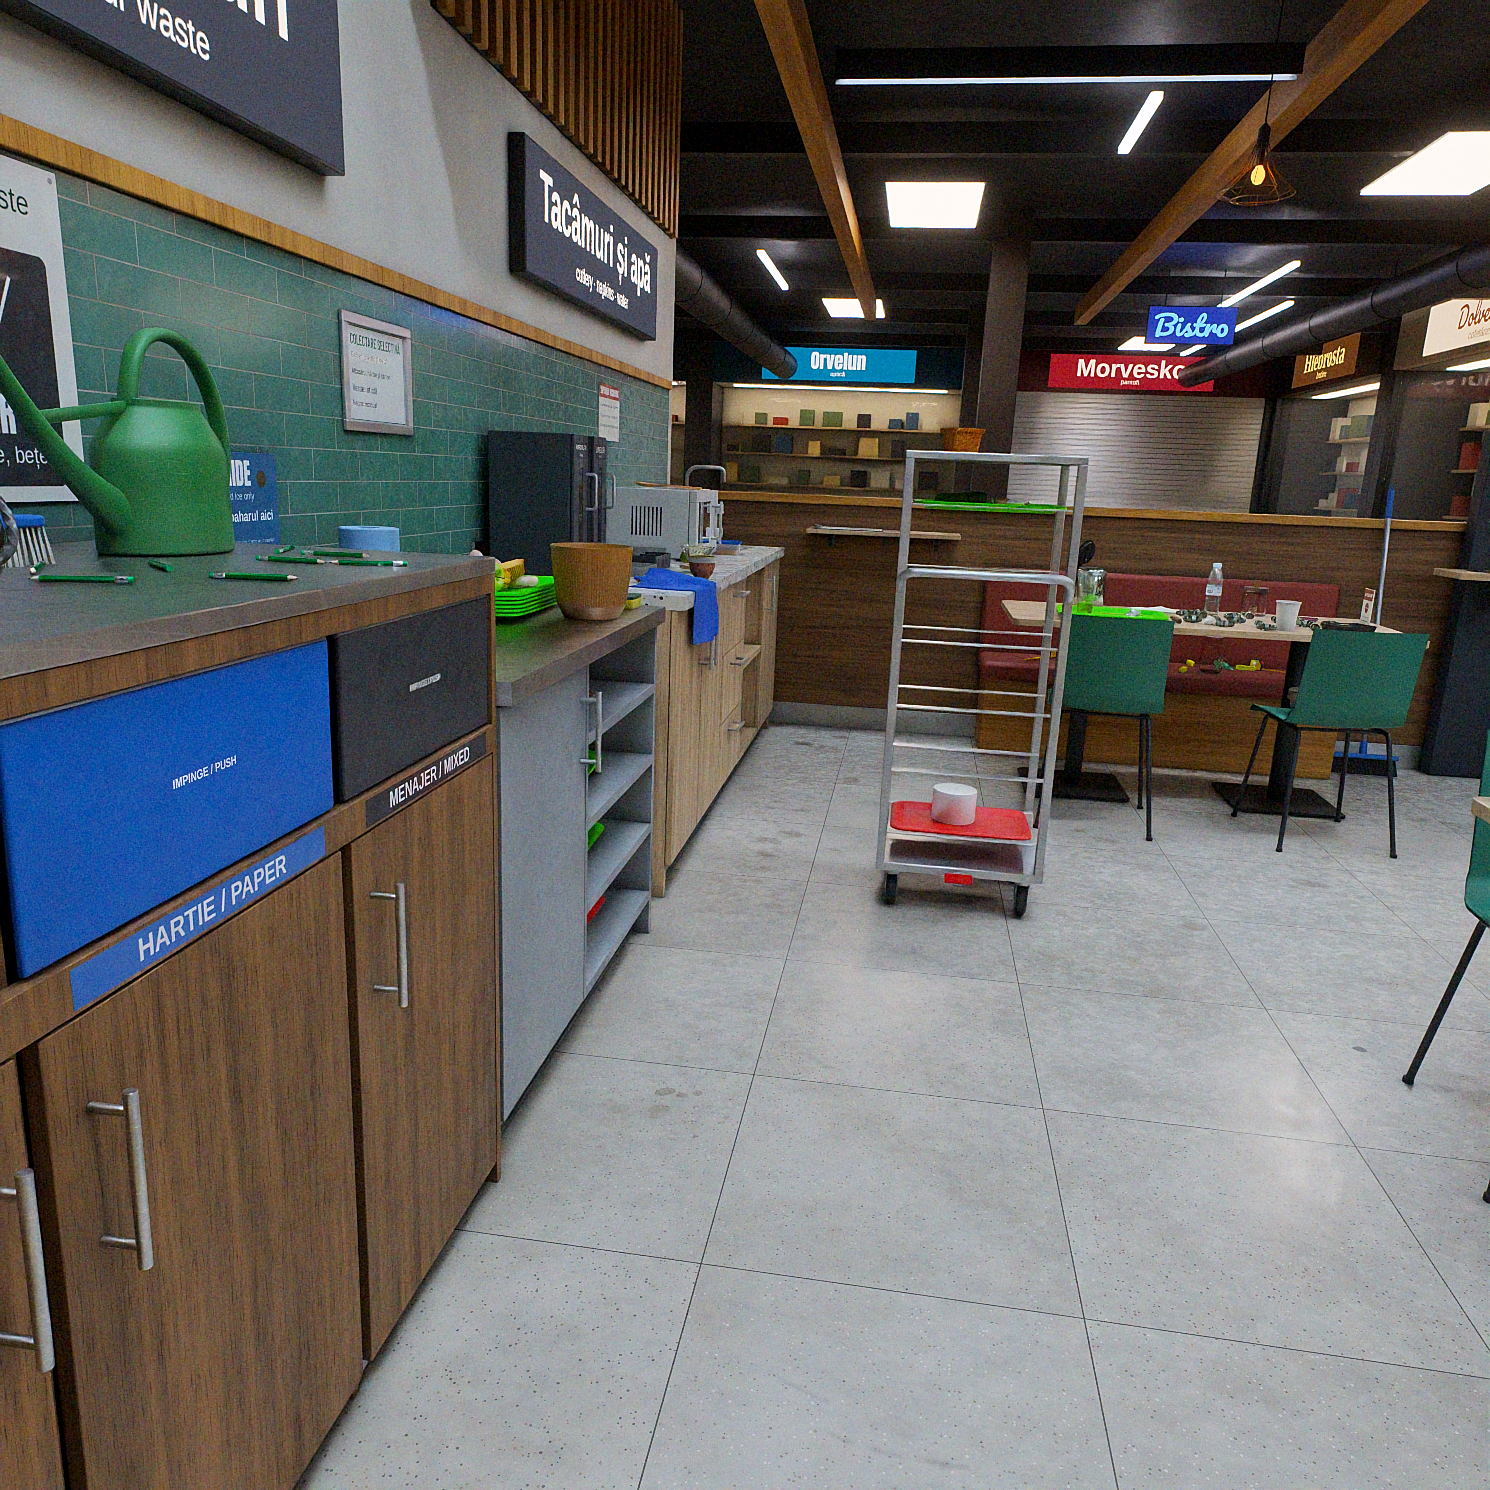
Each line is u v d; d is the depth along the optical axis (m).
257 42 1.984
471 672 1.718
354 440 2.508
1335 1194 2.081
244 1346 1.219
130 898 0.989
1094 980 2.932
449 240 2.934
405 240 2.693
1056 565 3.421
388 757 1.463
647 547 4.336
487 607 1.765
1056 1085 2.412
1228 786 4.863
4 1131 0.860
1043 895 3.523
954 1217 1.966
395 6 2.566
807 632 5.690
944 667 5.626
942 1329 1.707
